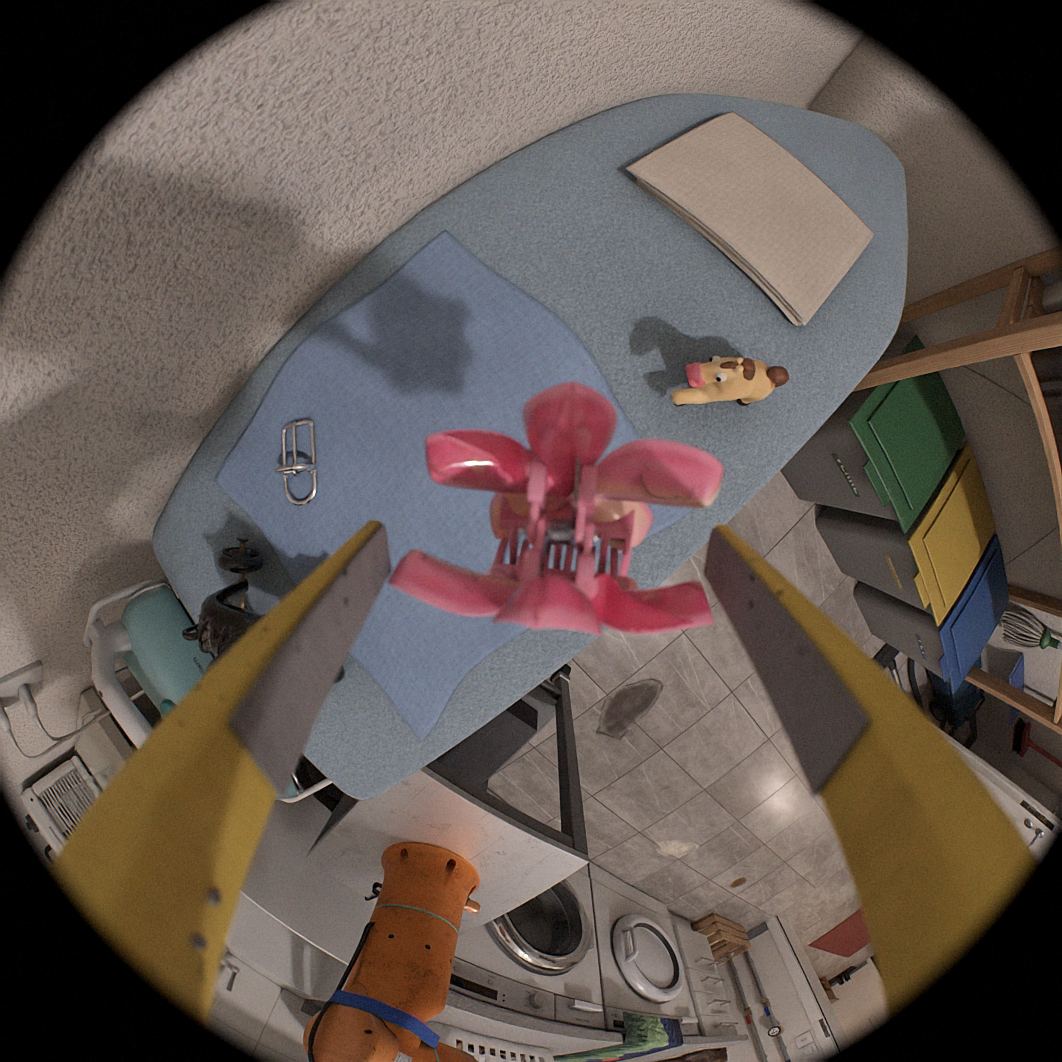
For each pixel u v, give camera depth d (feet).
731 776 4.285
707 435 1.018
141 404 0.732
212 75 0.176
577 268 0.968
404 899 1.296
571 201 0.940
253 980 1.320
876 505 2.560
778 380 0.806
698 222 0.904
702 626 4.052
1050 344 0.577
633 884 4.534
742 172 0.848
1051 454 0.861
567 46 0.567
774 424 1.011
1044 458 1.498
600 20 0.472
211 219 0.503
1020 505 2.025
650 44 0.623
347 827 1.641
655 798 4.314
